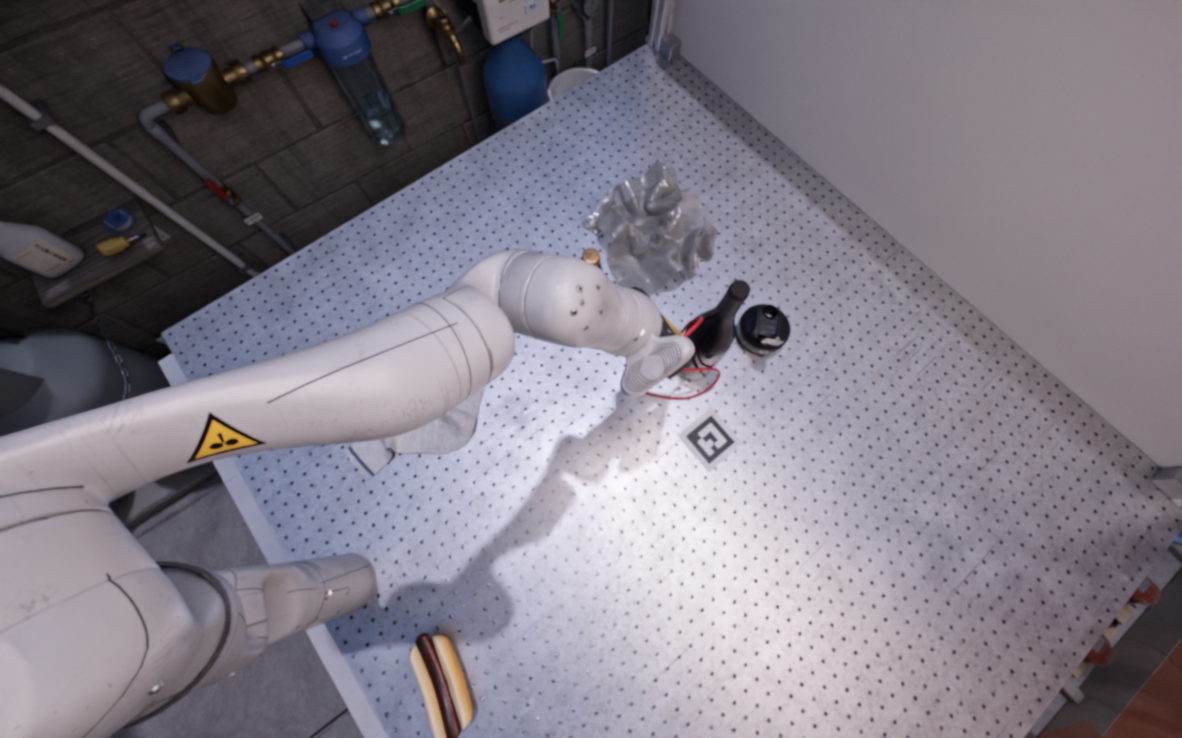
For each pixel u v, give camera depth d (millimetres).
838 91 883
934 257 934
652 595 757
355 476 810
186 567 299
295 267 939
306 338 891
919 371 887
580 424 845
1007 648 740
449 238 966
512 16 1055
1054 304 809
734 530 791
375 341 249
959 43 692
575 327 341
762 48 954
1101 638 1345
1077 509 809
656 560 774
